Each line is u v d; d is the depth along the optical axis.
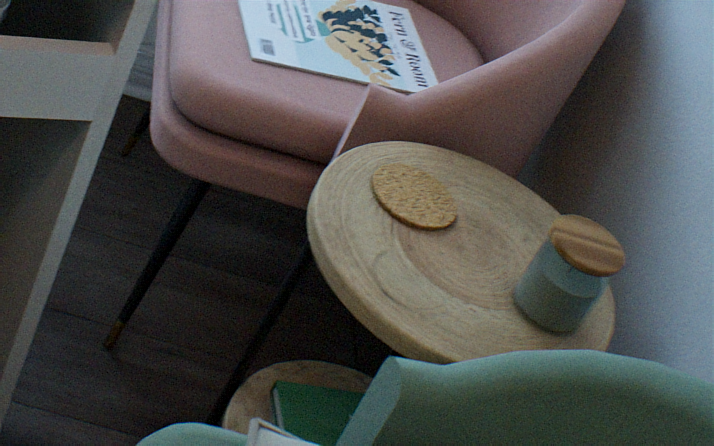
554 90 1.537
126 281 1.879
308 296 1.992
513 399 1.104
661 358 1.356
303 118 1.572
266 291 1.969
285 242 2.082
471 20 1.899
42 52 1.041
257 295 1.954
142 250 1.947
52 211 1.177
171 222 1.671
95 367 1.719
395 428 1.129
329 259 1.250
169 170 2.131
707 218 1.359
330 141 1.579
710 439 1.003
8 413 1.602
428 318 1.221
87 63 1.066
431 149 1.469
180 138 1.572
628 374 1.062
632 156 1.576
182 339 1.821
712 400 1.016
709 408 1.012
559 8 1.716
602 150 1.663
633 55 1.660
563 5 1.705
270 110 1.564
